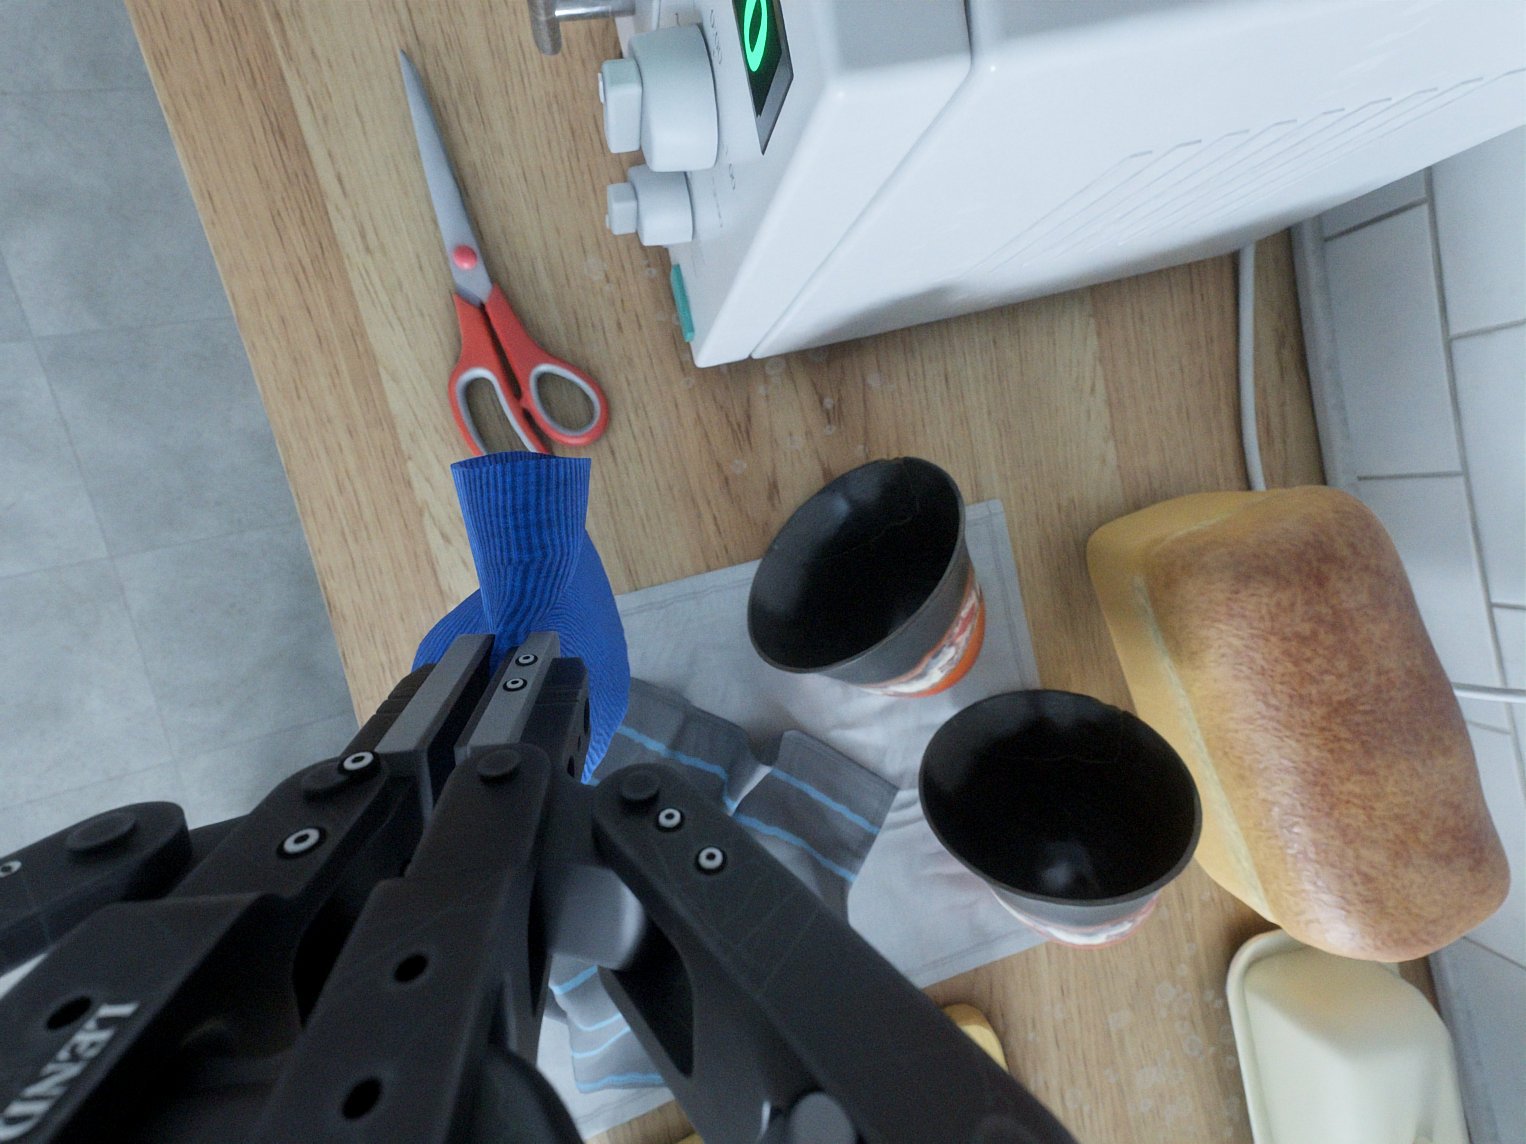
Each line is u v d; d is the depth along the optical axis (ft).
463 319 1.169
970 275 0.999
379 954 0.194
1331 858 1.150
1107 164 0.705
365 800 0.273
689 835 0.254
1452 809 1.138
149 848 0.254
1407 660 1.121
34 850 0.255
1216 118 0.666
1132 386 1.471
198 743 3.803
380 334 1.178
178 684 3.776
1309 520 1.123
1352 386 1.503
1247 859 1.279
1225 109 0.650
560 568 0.416
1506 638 1.374
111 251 3.665
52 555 3.657
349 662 1.185
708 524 1.299
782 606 1.264
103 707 3.720
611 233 1.247
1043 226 0.847
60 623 3.673
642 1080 1.294
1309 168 0.925
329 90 1.156
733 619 1.311
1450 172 1.295
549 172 1.223
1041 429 1.434
